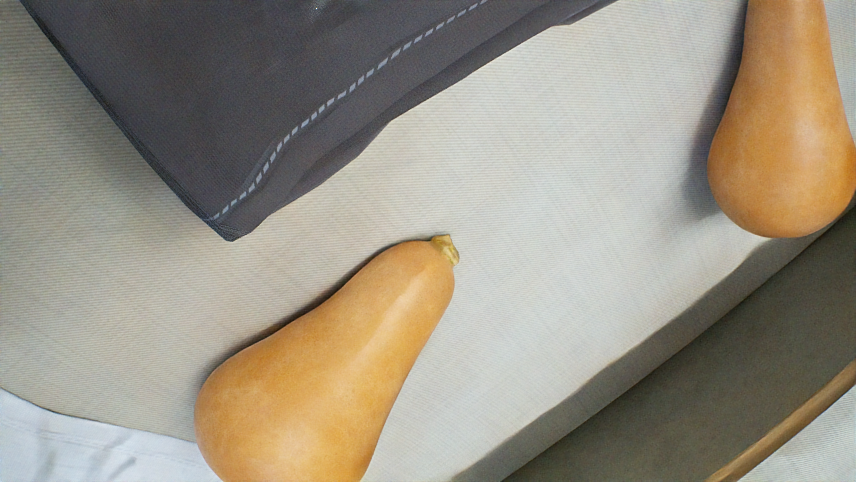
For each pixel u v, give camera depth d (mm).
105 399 295
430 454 421
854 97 376
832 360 439
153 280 268
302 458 266
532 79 280
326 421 271
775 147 296
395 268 288
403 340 286
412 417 390
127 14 170
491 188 308
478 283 343
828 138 290
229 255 276
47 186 227
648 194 352
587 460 485
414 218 302
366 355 280
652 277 399
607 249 366
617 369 447
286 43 202
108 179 235
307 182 234
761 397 451
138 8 173
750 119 301
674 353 470
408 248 293
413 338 288
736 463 306
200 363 304
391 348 283
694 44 302
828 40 282
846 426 286
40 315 256
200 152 200
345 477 279
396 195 290
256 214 218
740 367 467
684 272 410
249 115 208
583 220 345
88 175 231
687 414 469
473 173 299
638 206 355
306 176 228
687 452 457
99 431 304
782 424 305
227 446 267
